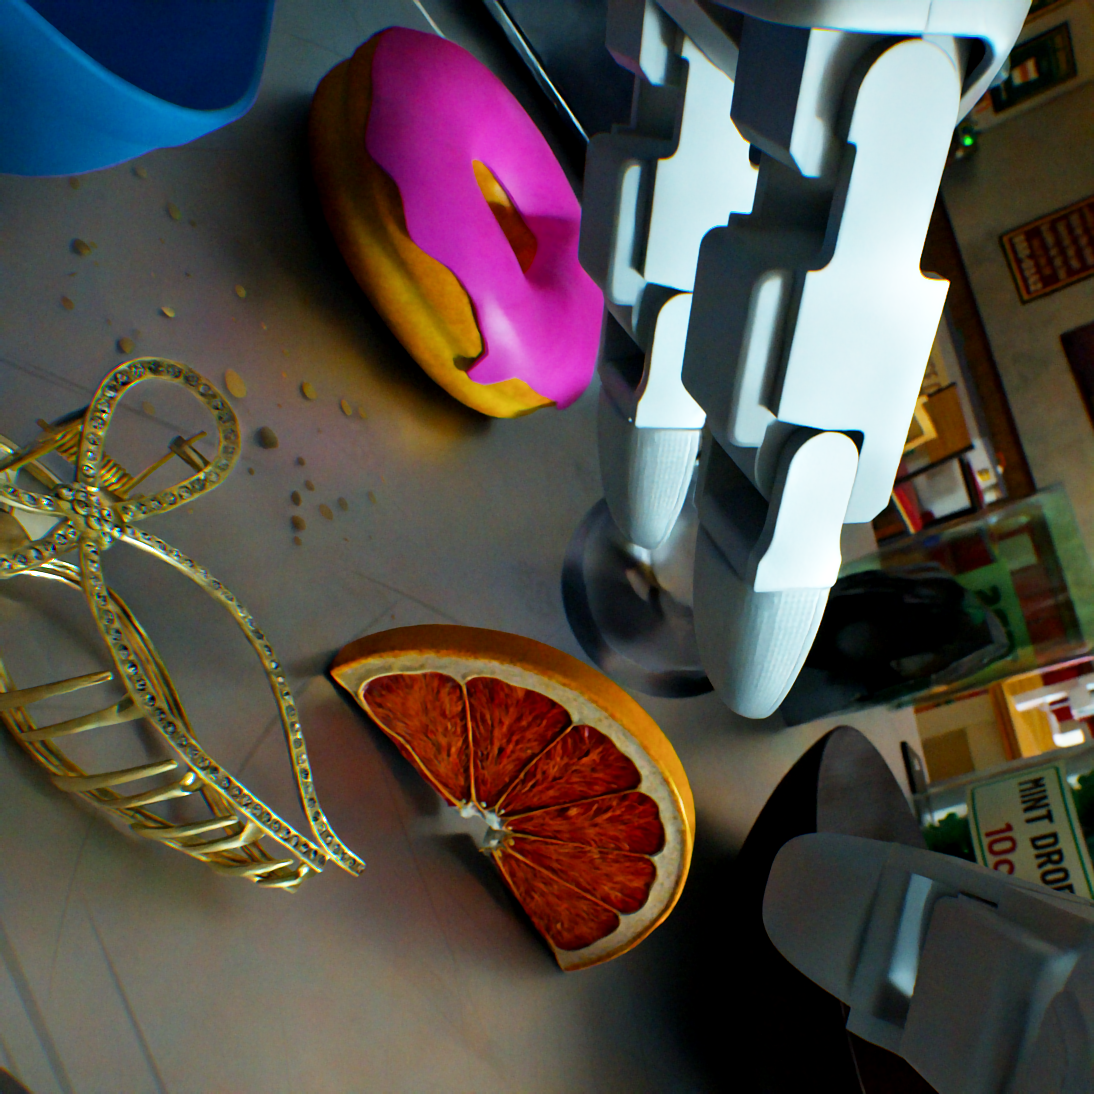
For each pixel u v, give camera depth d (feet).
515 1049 0.742
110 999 0.480
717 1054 1.032
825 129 0.404
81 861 0.487
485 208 0.817
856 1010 0.470
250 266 0.732
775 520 0.492
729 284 0.447
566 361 0.917
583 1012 0.836
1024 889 0.410
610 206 0.579
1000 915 0.401
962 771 6.784
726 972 1.056
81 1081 0.457
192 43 0.582
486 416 0.988
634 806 0.719
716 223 0.591
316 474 0.730
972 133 23.126
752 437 0.468
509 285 0.831
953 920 0.398
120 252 0.624
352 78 0.799
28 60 0.427
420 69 0.806
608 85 1.356
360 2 1.005
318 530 0.714
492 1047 0.719
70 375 0.564
